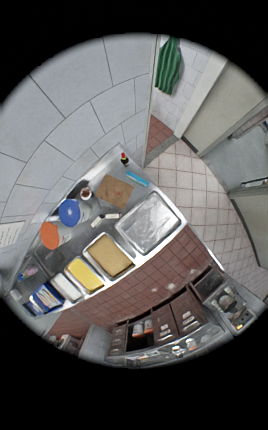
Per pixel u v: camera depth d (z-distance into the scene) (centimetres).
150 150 156.5
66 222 47.9
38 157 24.2
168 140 156.9
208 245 150.1
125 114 38.8
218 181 154.0
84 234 62.9
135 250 62.4
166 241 62.5
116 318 144.1
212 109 73.9
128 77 21.3
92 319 143.4
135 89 28.1
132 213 63.1
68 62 7.9
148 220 62.9
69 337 126.5
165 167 155.3
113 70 16.4
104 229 63.0
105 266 59.3
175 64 50.0
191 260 149.4
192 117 100.5
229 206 152.4
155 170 155.2
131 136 59.3
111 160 63.5
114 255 59.5
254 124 85.5
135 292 147.5
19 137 14.0
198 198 153.3
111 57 11.9
